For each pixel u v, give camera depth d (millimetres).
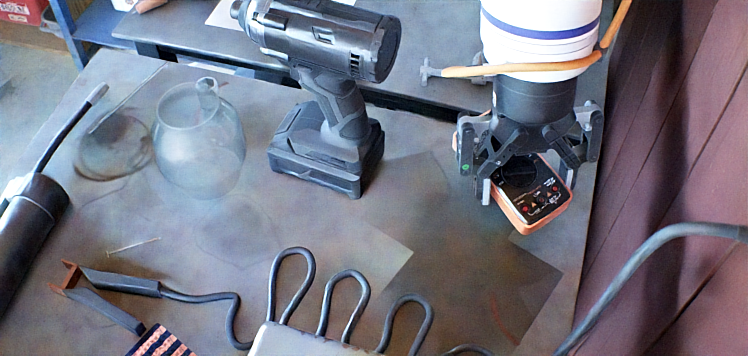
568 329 676
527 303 695
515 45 522
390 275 716
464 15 958
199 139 825
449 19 952
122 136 829
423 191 778
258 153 812
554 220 754
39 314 684
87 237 742
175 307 693
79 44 1875
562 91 560
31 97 1970
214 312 690
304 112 763
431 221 755
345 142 729
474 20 951
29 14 2082
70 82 2003
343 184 756
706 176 744
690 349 645
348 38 599
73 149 818
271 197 774
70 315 685
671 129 976
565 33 504
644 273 937
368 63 600
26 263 692
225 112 850
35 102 1957
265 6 620
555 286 706
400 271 718
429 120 841
